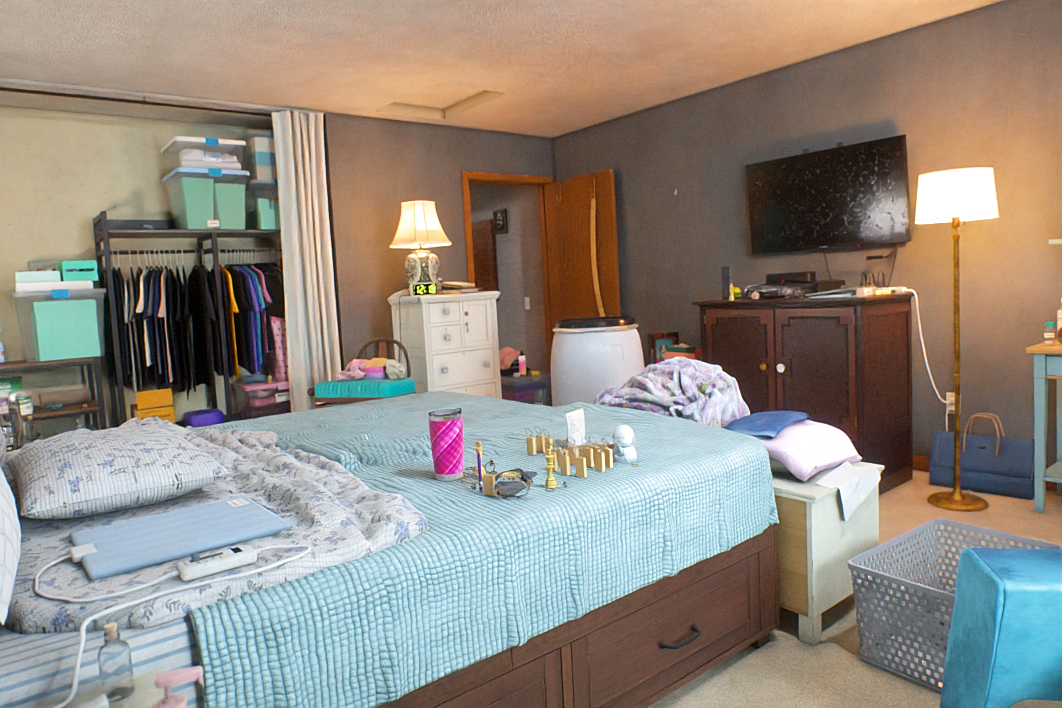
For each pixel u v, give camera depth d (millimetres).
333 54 3688
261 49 3546
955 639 1645
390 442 2329
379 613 1281
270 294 4754
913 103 3767
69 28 3113
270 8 3053
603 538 1641
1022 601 1414
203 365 4749
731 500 1950
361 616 1259
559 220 5921
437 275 4601
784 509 2170
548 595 1538
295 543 1333
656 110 5164
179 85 4037
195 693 1104
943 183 3114
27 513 1417
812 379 3588
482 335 4635
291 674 1173
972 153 3566
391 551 1350
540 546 1522
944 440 3624
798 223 4266
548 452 1707
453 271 5504
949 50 3601
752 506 2018
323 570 1267
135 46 3388
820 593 2144
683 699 1900
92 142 4498
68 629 1081
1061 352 2986
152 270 4549
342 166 4908
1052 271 3342
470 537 1432
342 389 3840
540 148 6017
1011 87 3400
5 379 4066
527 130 5752
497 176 5727
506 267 6786
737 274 4751
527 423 2556
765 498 2057
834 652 2088
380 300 5120
